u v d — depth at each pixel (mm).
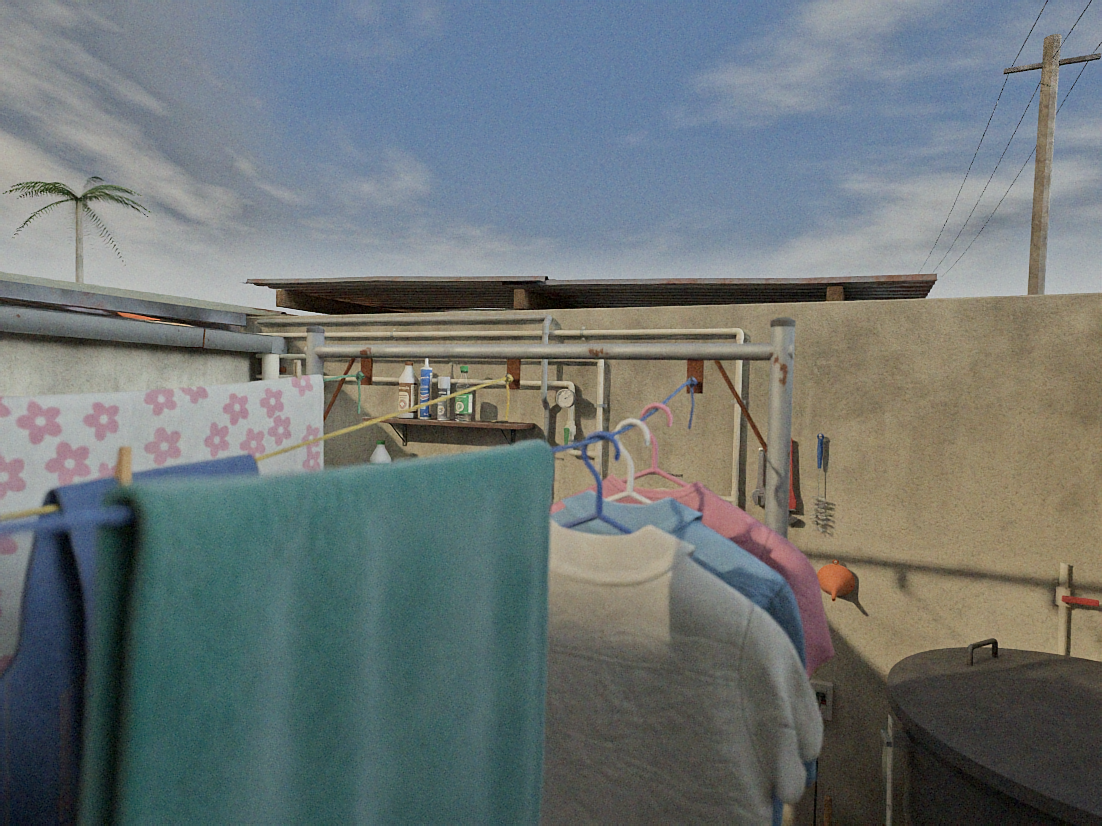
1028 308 2140
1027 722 1531
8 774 654
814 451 2390
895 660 2302
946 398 2229
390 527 465
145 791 310
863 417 2326
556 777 888
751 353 1300
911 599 2280
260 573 360
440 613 515
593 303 3393
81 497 682
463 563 541
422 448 3044
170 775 319
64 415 1046
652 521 959
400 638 483
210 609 333
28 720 665
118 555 320
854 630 2350
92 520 295
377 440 2967
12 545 984
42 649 673
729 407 2503
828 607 2381
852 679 2356
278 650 379
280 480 379
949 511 2232
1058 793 1334
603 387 2697
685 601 810
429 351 1589
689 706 809
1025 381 2146
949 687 1720
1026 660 1868
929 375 2247
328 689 411
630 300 3220
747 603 794
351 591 422
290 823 397
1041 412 2131
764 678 772
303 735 402
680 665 815
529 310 2826
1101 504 2078
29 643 665
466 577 545
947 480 2232
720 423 2517
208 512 329
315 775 408
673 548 822
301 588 396
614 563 845
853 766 2361
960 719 1576
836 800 2385
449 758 529
